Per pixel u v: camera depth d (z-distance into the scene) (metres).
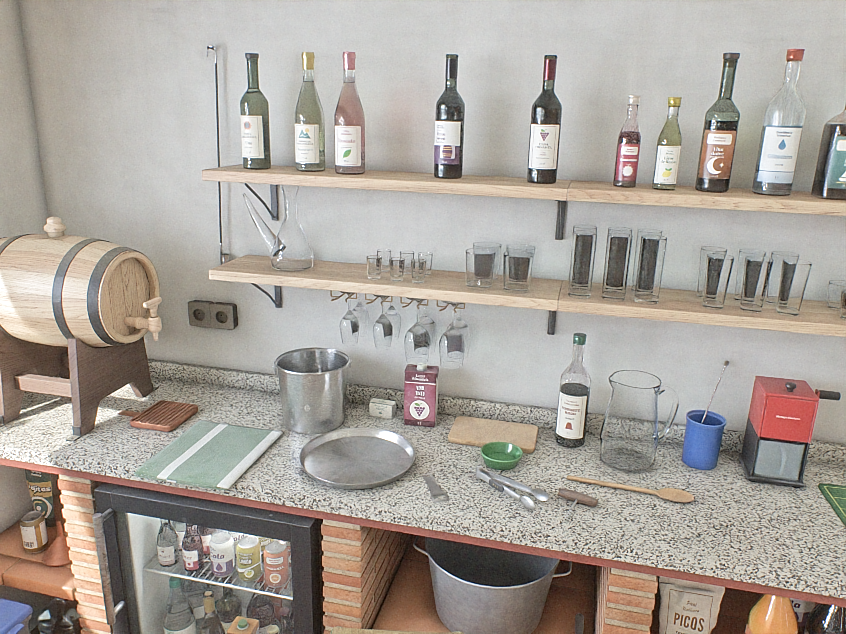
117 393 2.140
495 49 1.746
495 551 2.002
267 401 2.112
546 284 1.817
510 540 1.514
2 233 2.046
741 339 1.806
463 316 1.973
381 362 2.078
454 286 1.772
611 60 1.689
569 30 1.692
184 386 2.205
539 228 1.849
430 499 1.610
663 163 1.586
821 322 1.548
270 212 1.984
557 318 1.908
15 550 2.061
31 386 1.925
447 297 1.735
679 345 1.849
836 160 1.485
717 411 1.876
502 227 1.872
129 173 2.098
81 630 1.954
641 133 1.721
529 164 1.678
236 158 2.000
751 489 1.690
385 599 1.899
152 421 1.913
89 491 1.791
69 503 1.822
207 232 2.093
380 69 1.829
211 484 1.632
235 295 2.132
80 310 1.768
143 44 1.968
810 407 1.638
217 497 1.691
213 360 2.221
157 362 2.250
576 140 1.762
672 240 1.776
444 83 1.800
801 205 1.482
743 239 1.735
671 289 1.800
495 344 1.974
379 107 1.858
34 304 1.777
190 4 1.902
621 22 1.660
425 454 1.817
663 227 1.772
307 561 1.666
